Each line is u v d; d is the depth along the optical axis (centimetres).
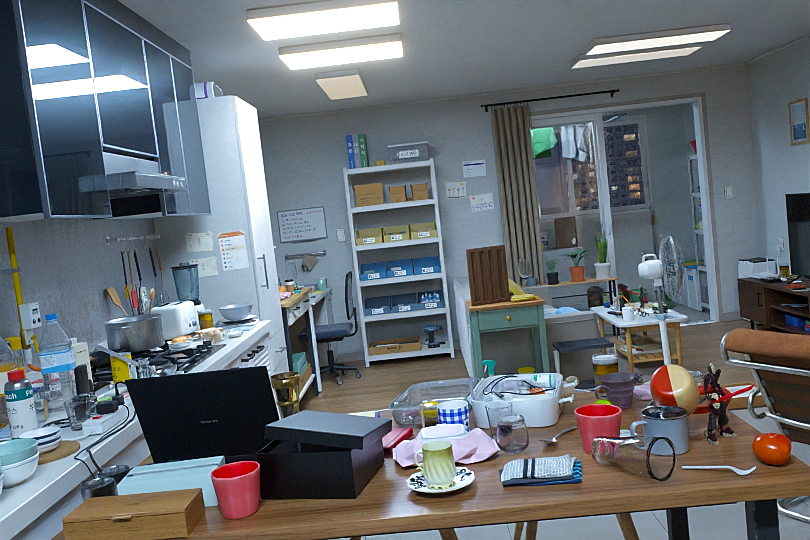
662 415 176.2
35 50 236.3
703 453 167.0
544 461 166.9
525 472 161.2
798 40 585.2
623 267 866.4
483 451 176.9
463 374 601.4
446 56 504.1
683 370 175.8
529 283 679.3
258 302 423.7
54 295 299.7
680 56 609.7
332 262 705.0
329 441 164.8
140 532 153.2
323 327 629.8
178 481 167.5
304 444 189.5
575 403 218.0
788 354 258.2
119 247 369.1
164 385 186.7
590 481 158.1
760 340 268.9
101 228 350.7
